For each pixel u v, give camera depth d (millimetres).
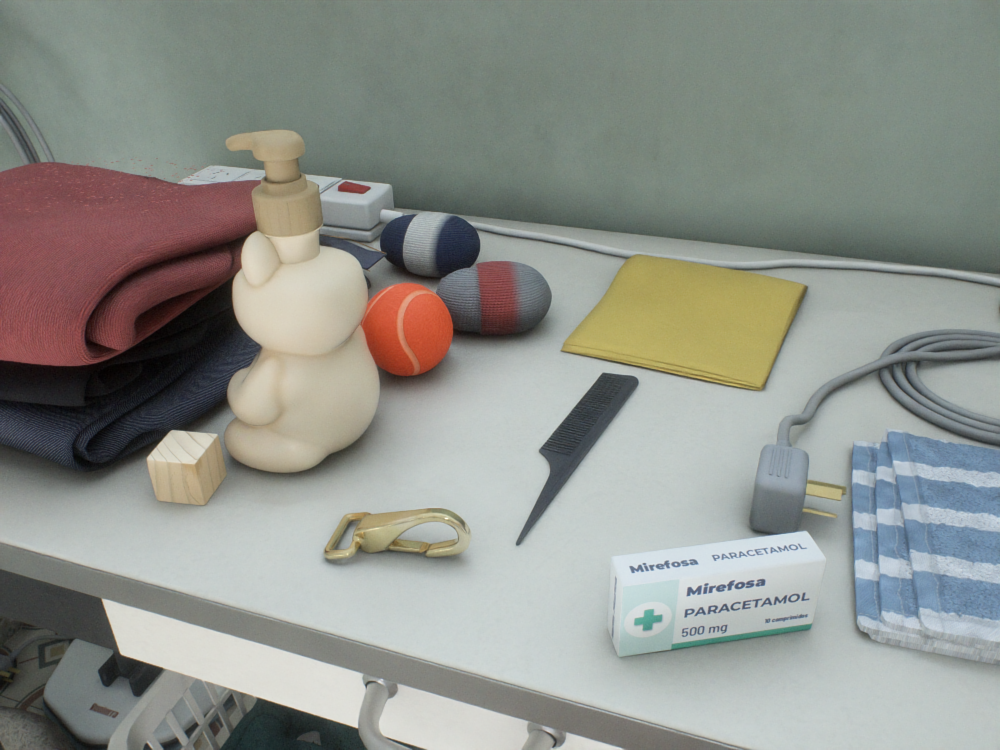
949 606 414
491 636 424
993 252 760
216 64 929
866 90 731
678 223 843
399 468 540
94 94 1002
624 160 830
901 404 588
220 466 528
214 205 626
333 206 838
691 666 406
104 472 543
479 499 512
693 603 400
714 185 813
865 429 564
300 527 495
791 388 608
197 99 958
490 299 652
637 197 844
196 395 579
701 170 810
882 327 680
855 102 739
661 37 766
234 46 911
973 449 518
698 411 586
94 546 485
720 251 811
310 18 868
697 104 783
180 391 580
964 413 567
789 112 760
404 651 418
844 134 754
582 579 455
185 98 963
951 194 748
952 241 767
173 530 495
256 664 525
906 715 381
